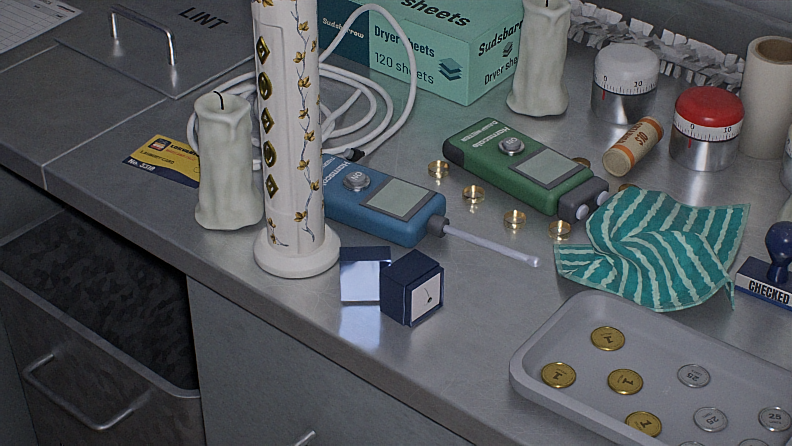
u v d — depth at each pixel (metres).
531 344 0.993
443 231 1.121
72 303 1.715
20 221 1.641
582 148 1.242
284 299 1.069
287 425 1.200
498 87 1.330
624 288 1.072
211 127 1.085
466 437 0.983
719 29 1.322
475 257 1.112
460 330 1.039
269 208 1.074
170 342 1.900
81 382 1.542
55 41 1.407
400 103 1.306
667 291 1.067
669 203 1.146
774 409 0.960
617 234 1.089
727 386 0.982
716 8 1.312
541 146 1.198
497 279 1.089
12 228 1.635
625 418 0.956
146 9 1.453
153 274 1.817
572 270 1.088
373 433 1.112
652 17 1.368
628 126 1.272
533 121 1.279
